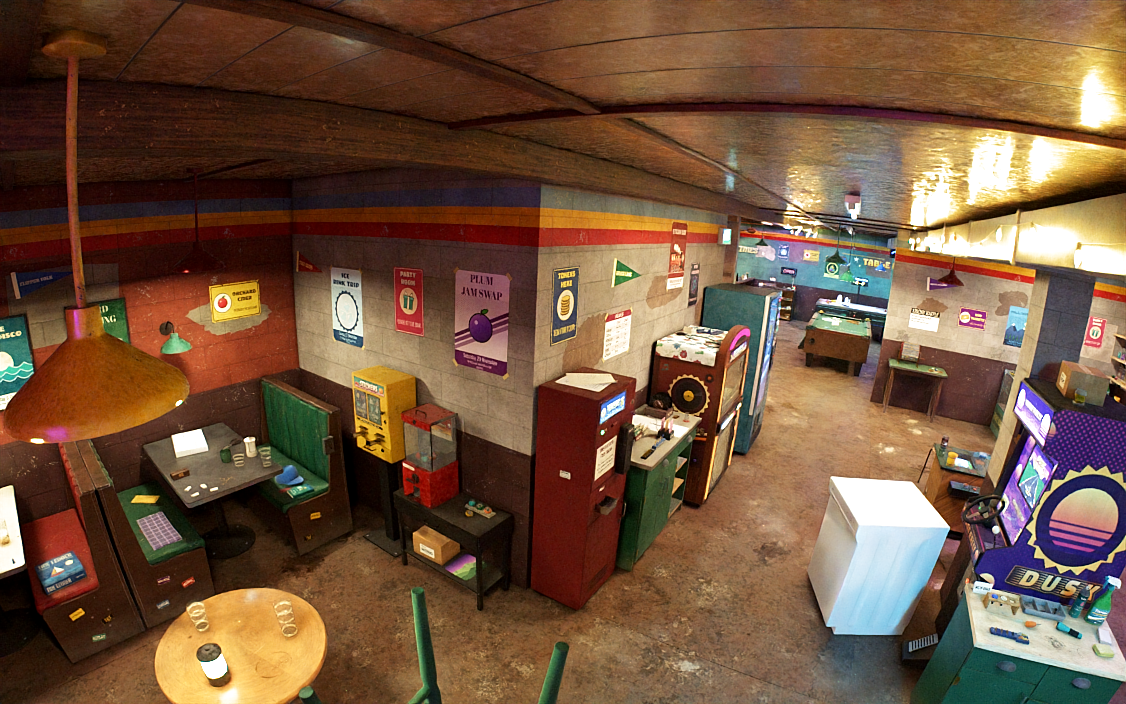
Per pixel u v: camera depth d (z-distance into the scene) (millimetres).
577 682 2525
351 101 1260
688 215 4573
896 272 6705
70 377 612
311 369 4311
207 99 978
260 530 3640
